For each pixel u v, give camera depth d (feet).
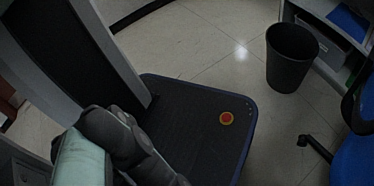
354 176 0.763
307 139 2.174
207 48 3.894
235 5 4.612
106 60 1.508
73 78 1.232
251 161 2.491
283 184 2.167
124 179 0.352
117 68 1.661
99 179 0.198
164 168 0.332
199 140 1.972
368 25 1.786
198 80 3.489
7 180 0.881
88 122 0.249
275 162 2.383
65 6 0.981
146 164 0.312
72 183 0.165
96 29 1.315
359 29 1.788
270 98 2.960
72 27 1.100
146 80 2.603
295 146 2.419
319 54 2.705
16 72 0.766
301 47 2.689
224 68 3.510
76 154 0.209
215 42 3.946
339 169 0.878
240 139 1.873
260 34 3.817
